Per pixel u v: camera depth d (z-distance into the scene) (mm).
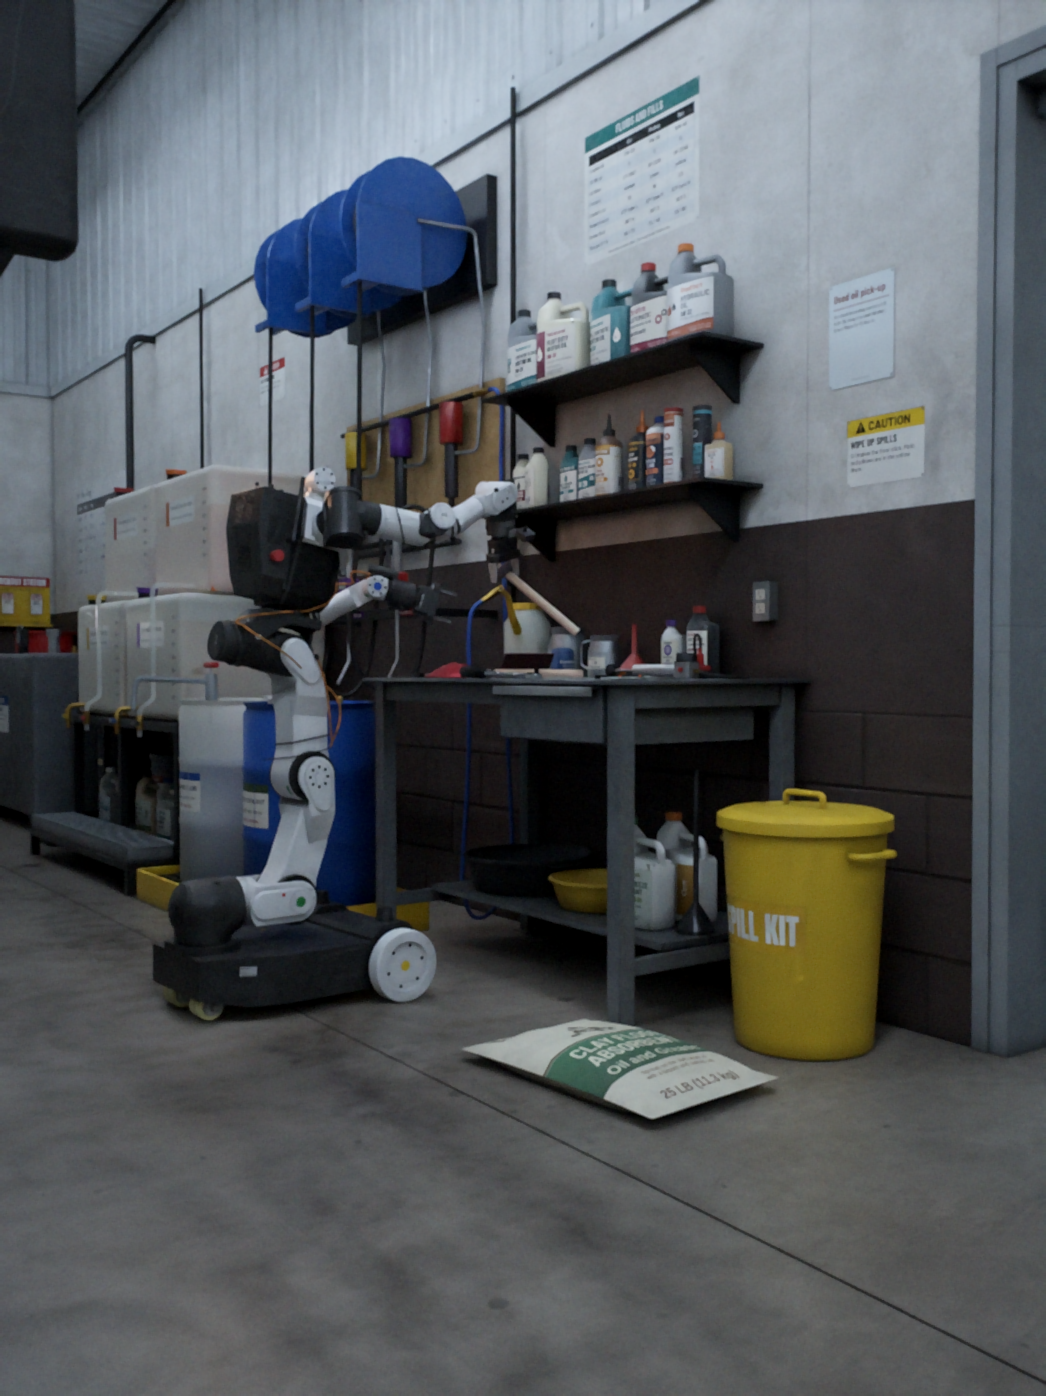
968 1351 1760
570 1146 2524
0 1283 1956
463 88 4939
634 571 4162
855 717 3430
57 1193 2288
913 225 3264
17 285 9328
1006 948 3074
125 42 7745
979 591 3112
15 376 9330
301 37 6062
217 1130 2595
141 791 6290
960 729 3166
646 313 3852
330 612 3906
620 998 3219
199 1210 2214
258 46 6454
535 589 4606
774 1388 1668
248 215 6587
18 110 1726
